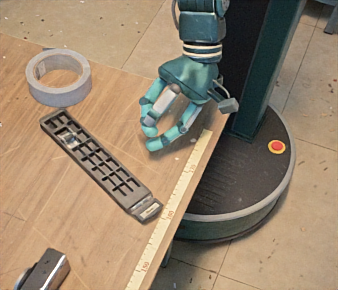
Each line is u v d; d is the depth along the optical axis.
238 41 1.329
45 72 1.039
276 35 1.262
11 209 0.888
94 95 1.023
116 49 2.143
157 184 0.929
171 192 0.922
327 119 2.019
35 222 0.878
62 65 1.041
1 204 0.891
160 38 2.189
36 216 0.884
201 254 1.704
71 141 0.953
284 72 2.128
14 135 0.965
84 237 0.869
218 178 1.570
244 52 1.352
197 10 0.817
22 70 1.045
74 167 0.937
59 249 0.856
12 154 0.944
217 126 1.001
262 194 1.551
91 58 2.111
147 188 0.899
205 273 1.672
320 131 1.987
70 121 0.965
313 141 1.961
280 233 1.759
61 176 0.926
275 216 1.790
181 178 0.937
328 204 1.826
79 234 0.871
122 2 2.287
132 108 1.012
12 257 0.844
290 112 2.026
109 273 0.840
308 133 1.979
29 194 0.904
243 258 1.705
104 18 2.231
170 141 0.916
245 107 1.528
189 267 1.679
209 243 1.726
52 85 1.030
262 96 1.459
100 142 0.967
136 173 0.938
